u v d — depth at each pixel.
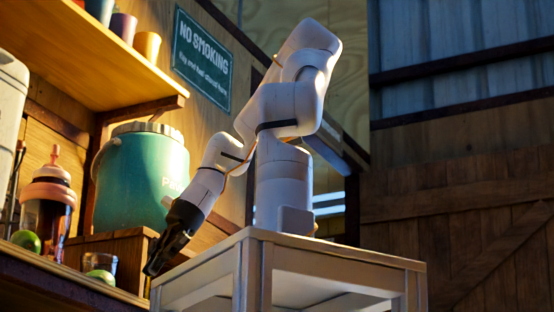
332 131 4.333
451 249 4.184
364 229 4.425
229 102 3.460
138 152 2.209
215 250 1.265
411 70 4.858
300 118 1.463
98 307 1.609
